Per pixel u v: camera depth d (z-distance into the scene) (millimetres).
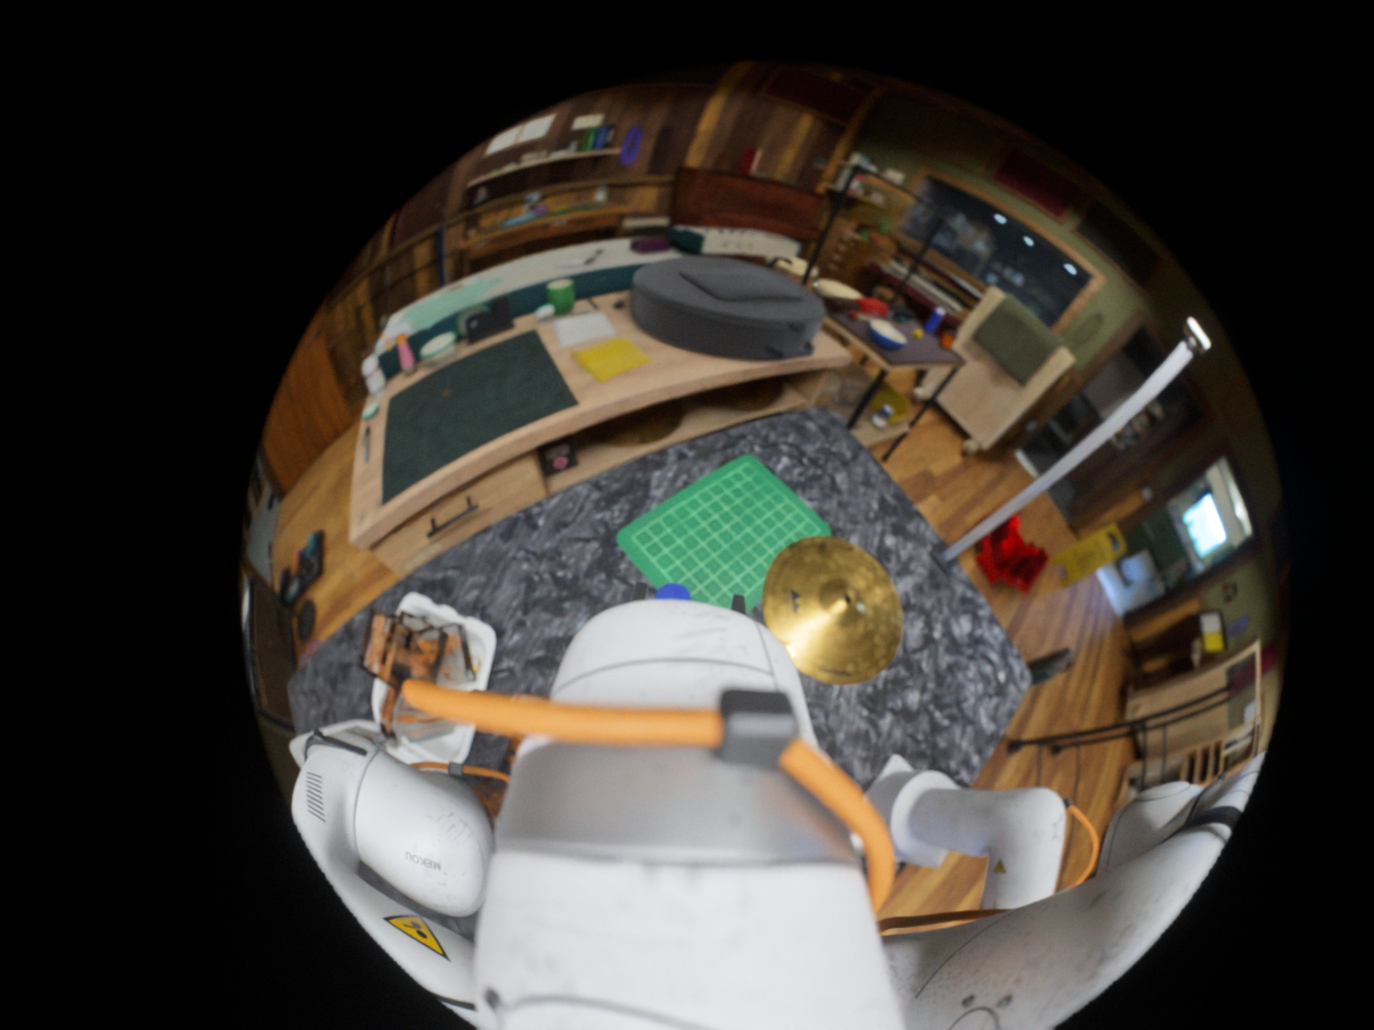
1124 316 1182
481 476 553
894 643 560
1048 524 2503
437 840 80
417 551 537
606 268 738
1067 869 1235
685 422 992
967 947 54
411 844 68
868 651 535
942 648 590
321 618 699
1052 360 1519
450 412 496
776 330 717
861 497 678
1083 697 1820
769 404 1117
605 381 638
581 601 447
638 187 1492
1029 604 1949
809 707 481
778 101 820
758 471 623
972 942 54
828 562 575
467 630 348
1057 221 1016
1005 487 2446
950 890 1083
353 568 861
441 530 521
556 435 592
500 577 421
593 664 78
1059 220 974
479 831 104
